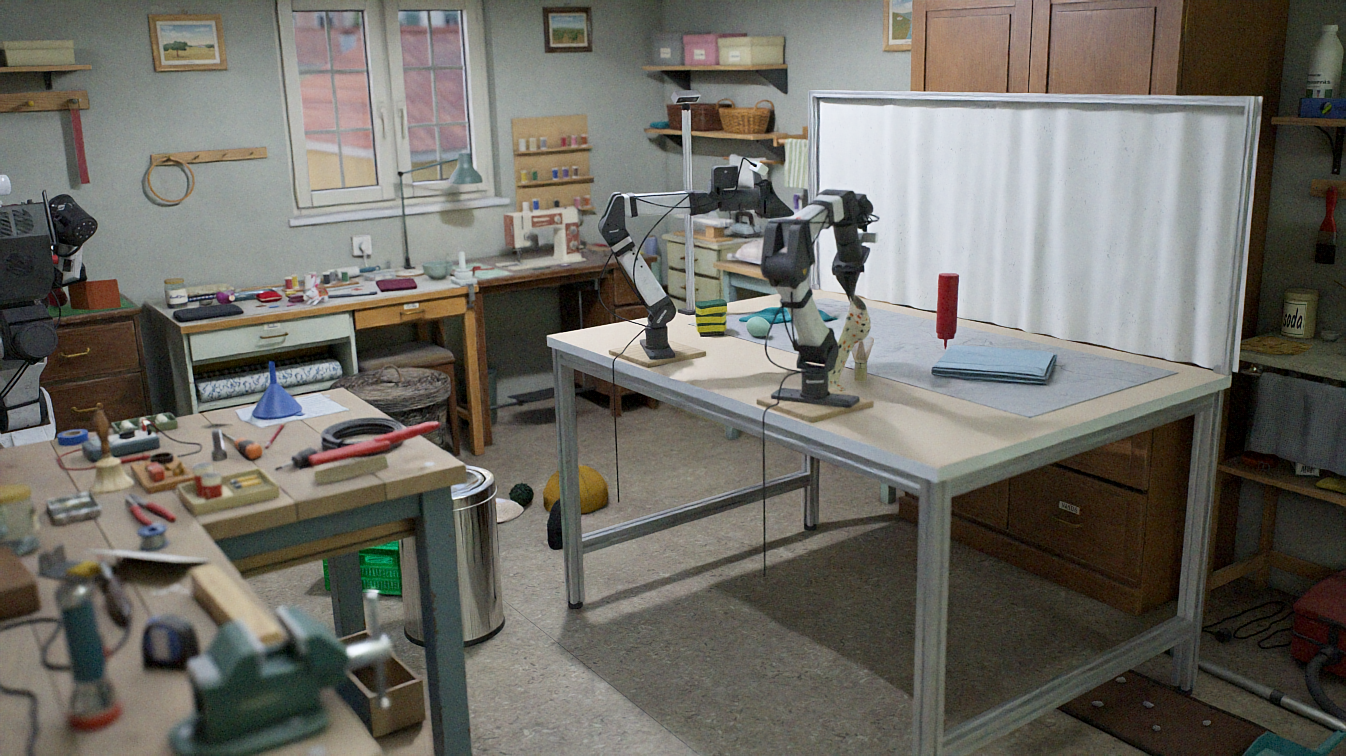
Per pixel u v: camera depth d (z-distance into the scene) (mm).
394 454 2553
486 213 5722
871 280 3949
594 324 5753
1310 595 3290
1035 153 3345
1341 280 3460
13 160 4577
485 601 3576
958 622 3628
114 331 4546
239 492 2331
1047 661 3386
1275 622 3567
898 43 4733
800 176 5103
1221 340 3004
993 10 3703
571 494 3685
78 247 4089
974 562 4043
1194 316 3064
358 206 5443
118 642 1756
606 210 3210
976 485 2478
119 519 2231
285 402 2843
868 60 4894
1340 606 3223
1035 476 3861
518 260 5510
